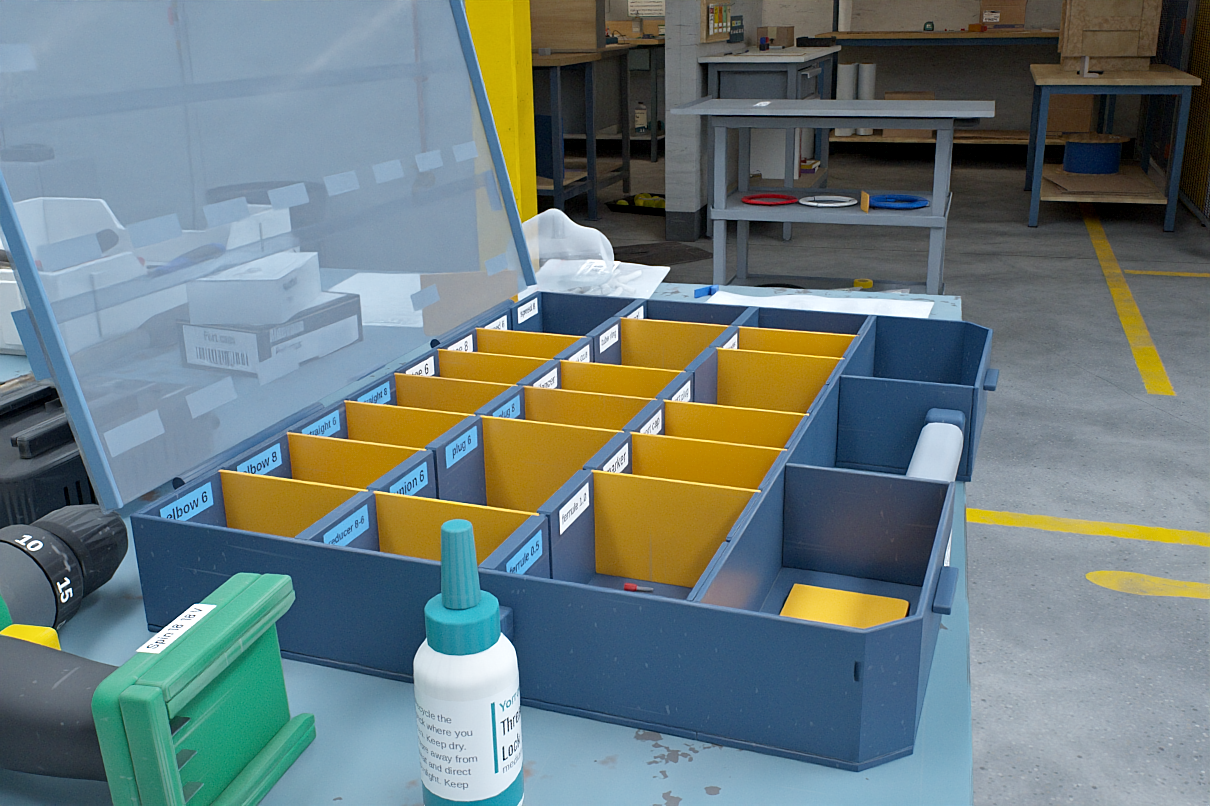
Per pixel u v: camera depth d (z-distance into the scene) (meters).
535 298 0.931
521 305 0.907
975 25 7.920
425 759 0.411
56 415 0.712
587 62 6.244
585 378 0.757
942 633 0.542
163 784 0.379
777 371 0.770
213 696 0.423
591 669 0.473
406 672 0.508
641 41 8.514
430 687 0.398
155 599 0.548
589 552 0.584
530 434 0.651
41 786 0.446
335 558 0.502
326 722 0.483
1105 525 2.645
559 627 0.473
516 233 0.937
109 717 0.376
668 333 0.850
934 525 0.565
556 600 0.469
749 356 0.774
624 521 0.581
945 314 1.087
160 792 0.381
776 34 6.500
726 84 5.683
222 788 0.430
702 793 0.435
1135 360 3.832
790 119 3.487
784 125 3.498
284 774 0.450
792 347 0.821
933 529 0.565
